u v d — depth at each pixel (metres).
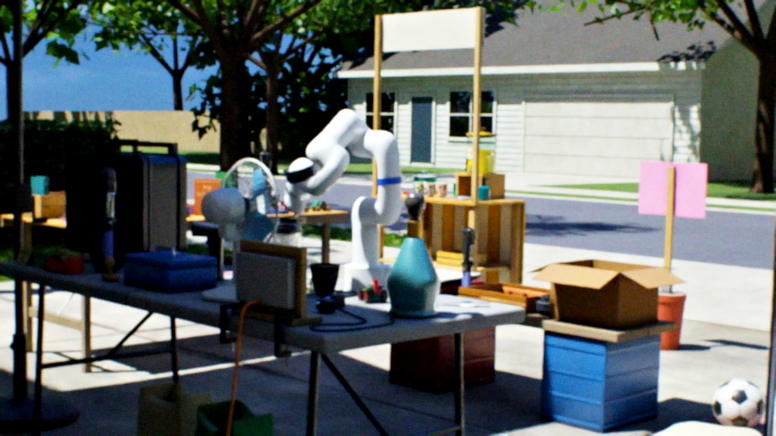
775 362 2.295
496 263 7.700
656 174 6.620
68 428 4.639
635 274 4.713
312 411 2.931
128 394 5.255
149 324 7.102
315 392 2.931
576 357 4.797
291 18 14.355
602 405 4.714
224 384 5.508
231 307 3.024
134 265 3.504
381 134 3.392
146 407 4.054
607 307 4.745
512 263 7.539
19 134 4.650
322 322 2.933
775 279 2.284
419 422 4.870
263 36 14.464
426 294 3.018
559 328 4.837
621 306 4.717
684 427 4.465
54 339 6.536
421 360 5.460
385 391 5.433
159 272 3.404
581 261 5.097
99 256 4.121
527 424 4.863
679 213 6.521
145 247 3.909
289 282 2.873
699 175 6.415
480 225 7.787
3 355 6.051
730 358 6.346
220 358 6.125
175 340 4.392
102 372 5.704
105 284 3.543
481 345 5.589
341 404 5.161
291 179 3.324
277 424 4.790
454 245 7.969
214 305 3.180
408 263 3.023
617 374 4.763
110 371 5.732
